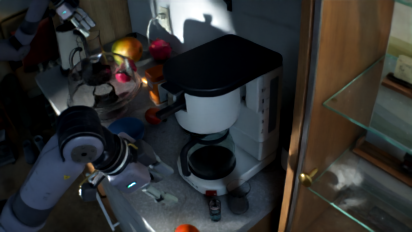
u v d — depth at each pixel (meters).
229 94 0.737
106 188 1.162
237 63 0.764
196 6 1.287
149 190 0.565
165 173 0.663
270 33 1.057
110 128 1.067
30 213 0.491
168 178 0.954
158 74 1.181
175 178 0.953
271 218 0.916
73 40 1.381
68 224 1.890
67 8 1.101
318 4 0.450
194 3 1.288
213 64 0.766
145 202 0.889
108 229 1.866
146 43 1.659
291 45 1.012
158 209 0.869
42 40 2.554
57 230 1.852
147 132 1.119
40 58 2.568
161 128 1.131
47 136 2.571
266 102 0.815
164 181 0.946
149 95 1.290
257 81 0.758
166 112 0.734
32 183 0.470
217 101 0.728
